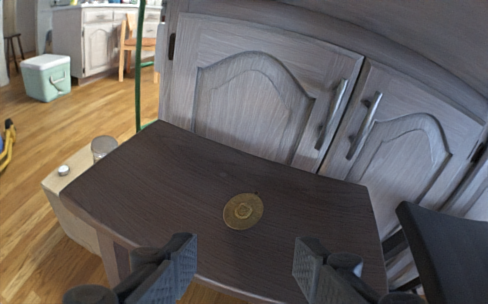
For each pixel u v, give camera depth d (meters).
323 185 0.342
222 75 0.402
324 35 0.333
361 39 0.317
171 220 0.235
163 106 0.485
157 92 2.149
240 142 0.458
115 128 1.451
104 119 1.523
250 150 0.462
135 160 0.298
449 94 0.303
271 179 0.336
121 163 0.284
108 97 1.861
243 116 0.428
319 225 0.268
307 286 0.087
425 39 0.170
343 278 0.062
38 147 1.075
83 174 0.245
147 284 0.056
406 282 0.577
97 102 1.738
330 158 0.426
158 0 2.568
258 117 0.421
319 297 0.070
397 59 0.312
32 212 0.718
